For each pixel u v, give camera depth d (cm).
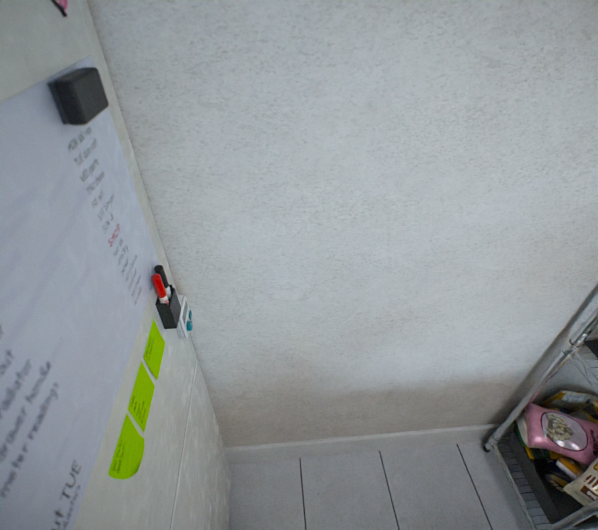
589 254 85.2
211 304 84.9
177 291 81.2
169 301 64.0
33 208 30.9
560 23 52.8
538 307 96.9
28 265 29.9
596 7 51.9
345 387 115.3
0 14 28.4
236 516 130.3
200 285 80.6
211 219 69.5
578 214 76.9
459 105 59.4
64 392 33.9
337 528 127.7
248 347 97.1
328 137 60.9
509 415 130.7
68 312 35.3
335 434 137.5
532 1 50.7
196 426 85.5
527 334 104.8
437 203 71.8
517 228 77.9
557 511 113.4
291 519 129.7
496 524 128.9
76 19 40.0
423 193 70.0
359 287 85.6
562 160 67.9
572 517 104.0
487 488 137.7
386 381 115.2
